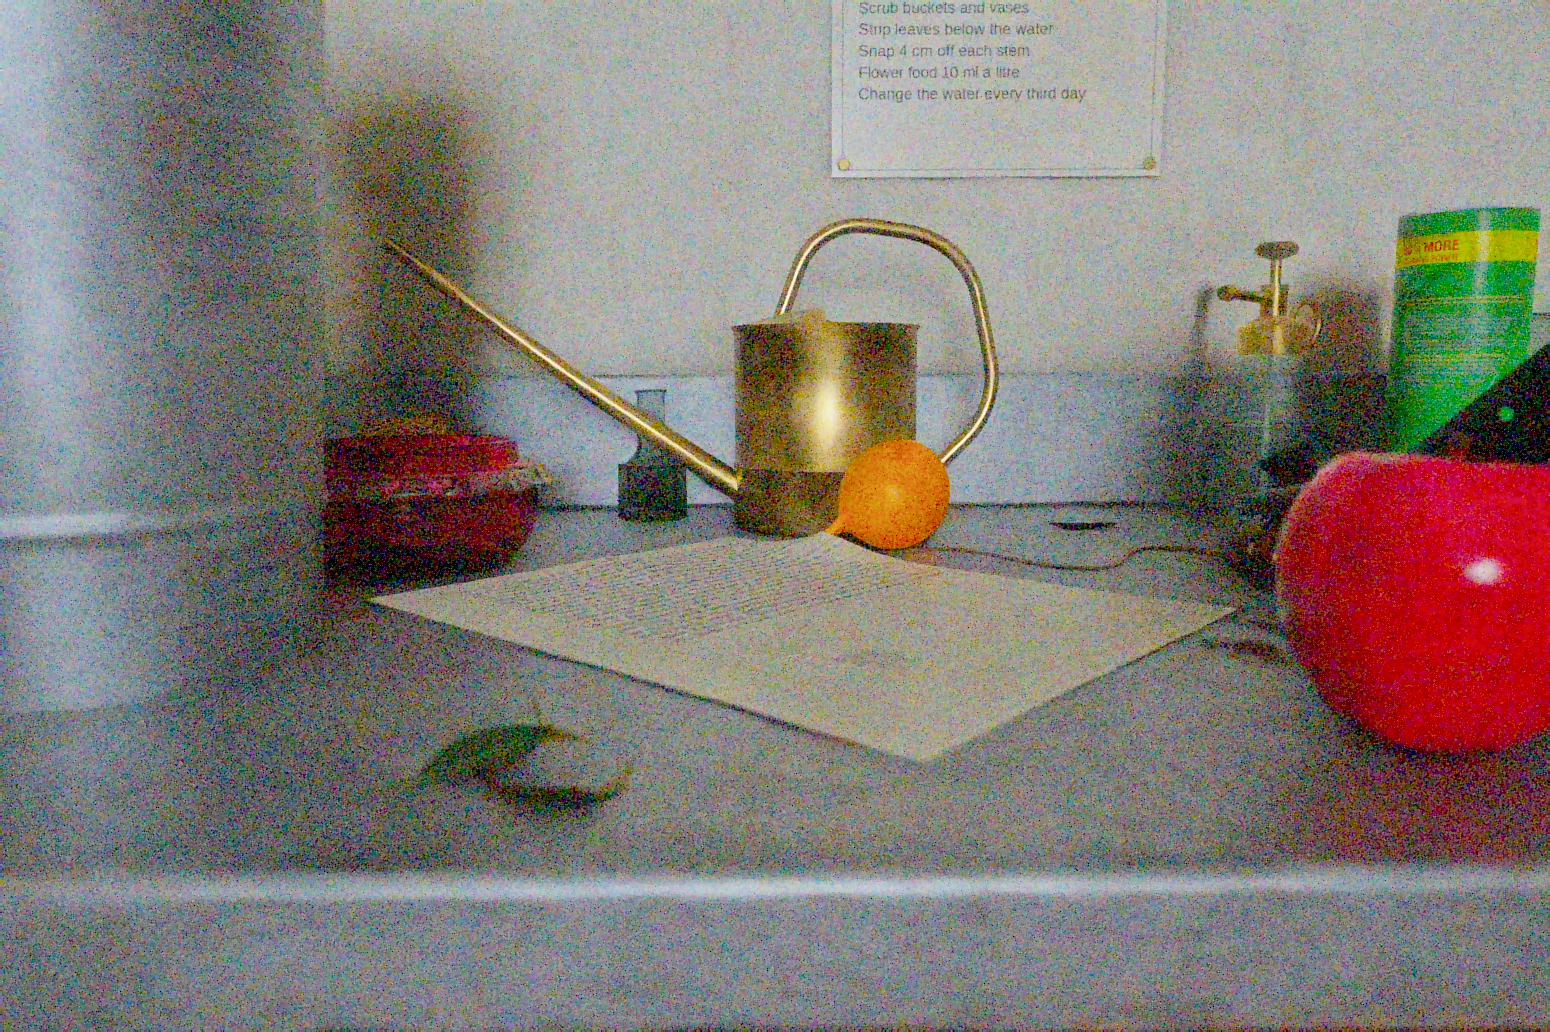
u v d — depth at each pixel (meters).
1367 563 0.246
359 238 0.730
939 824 0.225
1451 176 0.729
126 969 0.205
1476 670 0.237
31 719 0.296
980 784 0.246
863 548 0.538
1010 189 0.728
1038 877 0.205
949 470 0.734
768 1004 0.207
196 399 0.310
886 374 0.600
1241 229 0.733
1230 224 0.733
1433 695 0.243
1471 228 0.561
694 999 0.206
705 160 0.724
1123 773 0.252
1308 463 0.452
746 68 0.717
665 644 0.368
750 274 0.735
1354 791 0.241
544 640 0.375
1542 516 0.233
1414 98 0.722
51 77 0.277
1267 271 0.737
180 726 0.289
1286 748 0.268
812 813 0.231
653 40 0.714
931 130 0.721
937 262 0.735
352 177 0.724
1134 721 0.289
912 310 0.739
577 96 0.718
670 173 0.725
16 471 0.290
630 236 0.731
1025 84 0.717
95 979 0.205
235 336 0.317
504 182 0.725
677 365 0.743
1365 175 0.729
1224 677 0.329
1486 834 0.218
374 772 0.255
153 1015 0.206
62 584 0.299
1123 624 0.395
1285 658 0.350
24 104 0.276
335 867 0.207
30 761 0.264
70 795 0.243
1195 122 0.723
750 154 0.724
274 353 0.331
